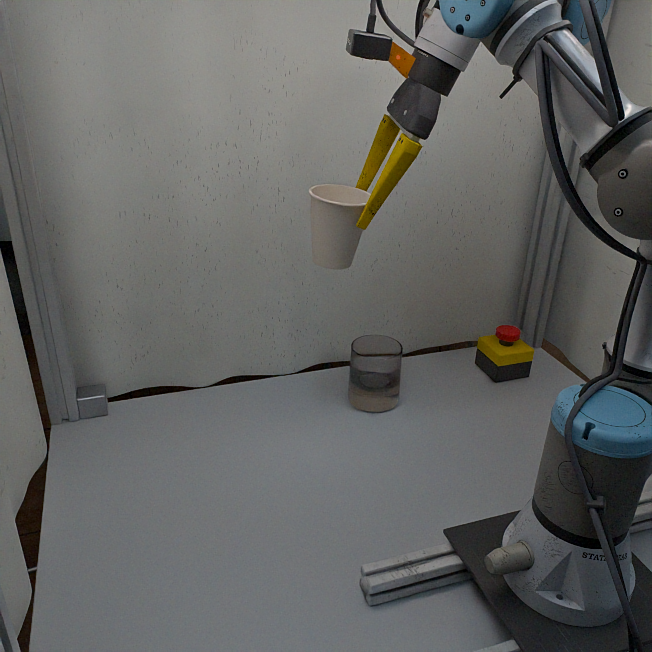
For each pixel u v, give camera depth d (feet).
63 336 2.776
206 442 2.860
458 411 3.137
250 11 2.589
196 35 2.576
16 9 2.344
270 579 2.179
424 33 2.138
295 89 2.786
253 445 2.849
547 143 1.616
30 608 4.124
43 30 2.397
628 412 1.768
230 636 1.977
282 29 2.656
